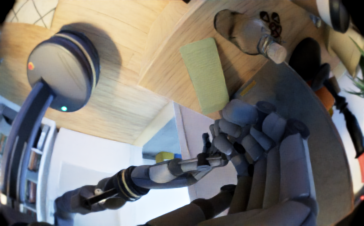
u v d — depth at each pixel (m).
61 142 1.003
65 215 0.196
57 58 0.347
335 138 0.058
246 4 0.098
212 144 0.194
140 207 1.204
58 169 0.832
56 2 0.208
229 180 0.471
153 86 0.197
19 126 0.221
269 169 0.050
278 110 0.140
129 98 0.991
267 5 0.092
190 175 0.152
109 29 0.523
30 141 0.285
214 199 0.080
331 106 0.149
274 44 0.062
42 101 0.393
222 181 0.496
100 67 0.671
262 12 0.100
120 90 0.906
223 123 0.096
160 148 1.854
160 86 0.199
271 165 0.050
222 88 0.185
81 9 0.351
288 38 0.130
